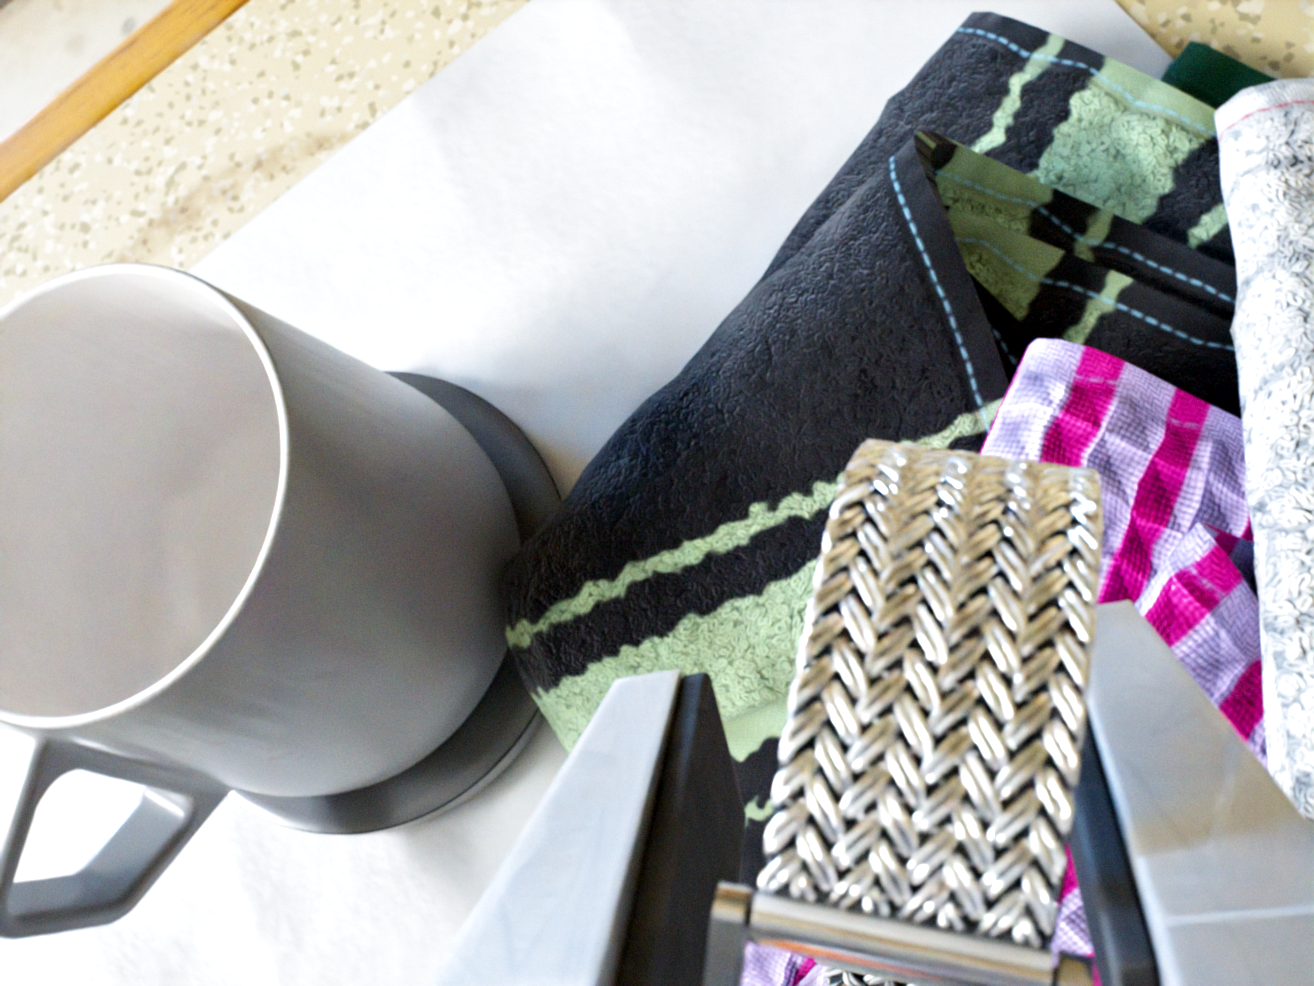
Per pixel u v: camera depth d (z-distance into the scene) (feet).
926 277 0.789
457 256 1.111
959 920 0.216
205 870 1.040
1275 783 0.219
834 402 0.803
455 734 0.981
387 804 0.982
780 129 1.060
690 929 0.250
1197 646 0.656
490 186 1.119
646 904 0.238
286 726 0.801
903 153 0.812
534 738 0.995
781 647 0.801
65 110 1.270
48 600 0.905
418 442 0.861
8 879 0.785
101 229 1.224
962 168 0.857
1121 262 0.835
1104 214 0.846
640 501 0.833
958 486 0.253
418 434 0.868
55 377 0.863
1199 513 0.721
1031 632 0.227
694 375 0.840
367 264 1.133
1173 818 0.217
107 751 0.788
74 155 1.255
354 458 0.775
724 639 0.814
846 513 0.245
